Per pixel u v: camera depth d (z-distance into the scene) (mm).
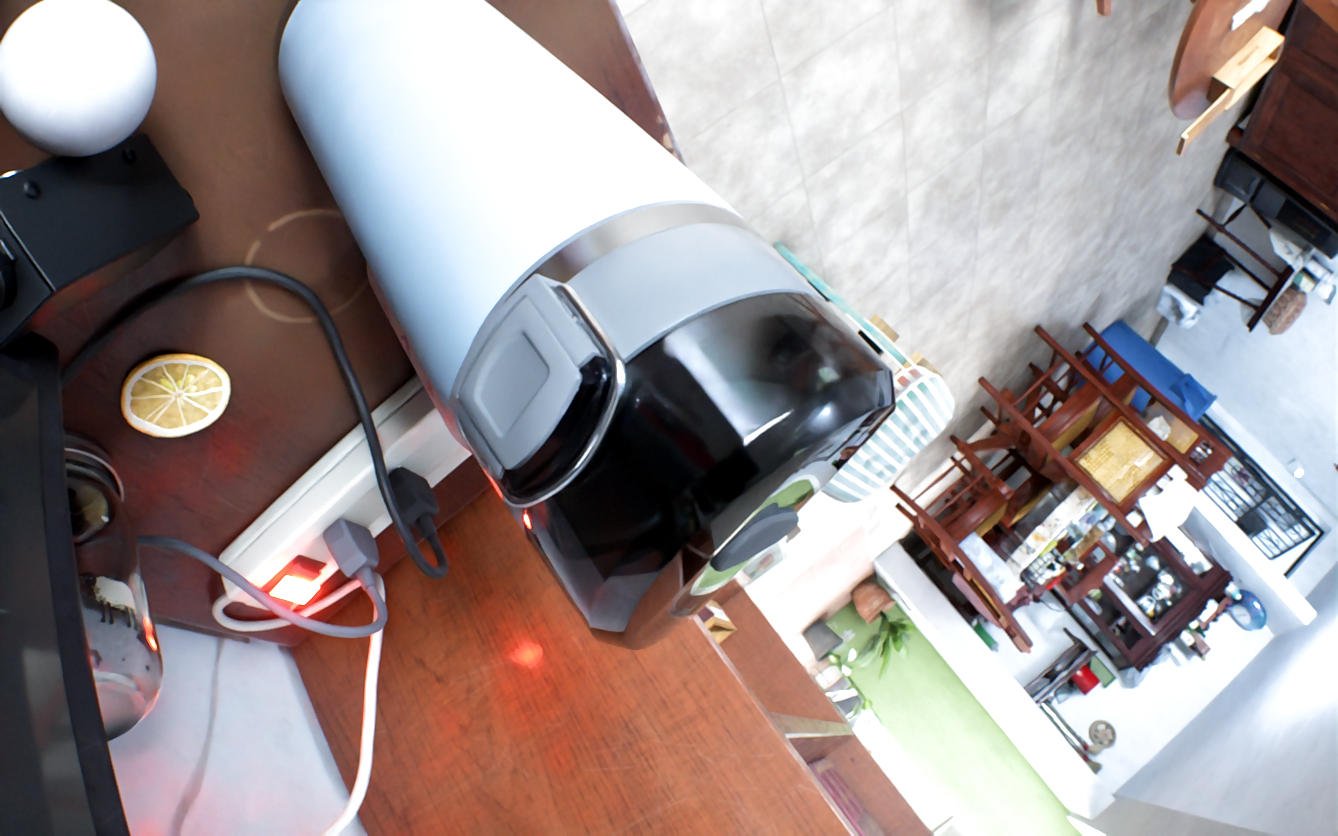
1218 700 4195
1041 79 1797
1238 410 4911
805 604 4631
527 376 116
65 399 275
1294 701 3064
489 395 121
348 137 173
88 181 186
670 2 1062
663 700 475
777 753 443
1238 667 4341
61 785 117
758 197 1540
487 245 135
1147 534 2862
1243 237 3850
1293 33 2348
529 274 128
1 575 135
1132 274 3716
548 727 490
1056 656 4775
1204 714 4193
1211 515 4333
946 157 1828
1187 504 2818
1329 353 3731
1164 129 2538
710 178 1416
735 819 434
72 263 173
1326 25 2185
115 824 124
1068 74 1853
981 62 1603
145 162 213
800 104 1395
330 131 182
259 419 356
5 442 159
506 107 152
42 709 125
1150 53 2026
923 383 1430
